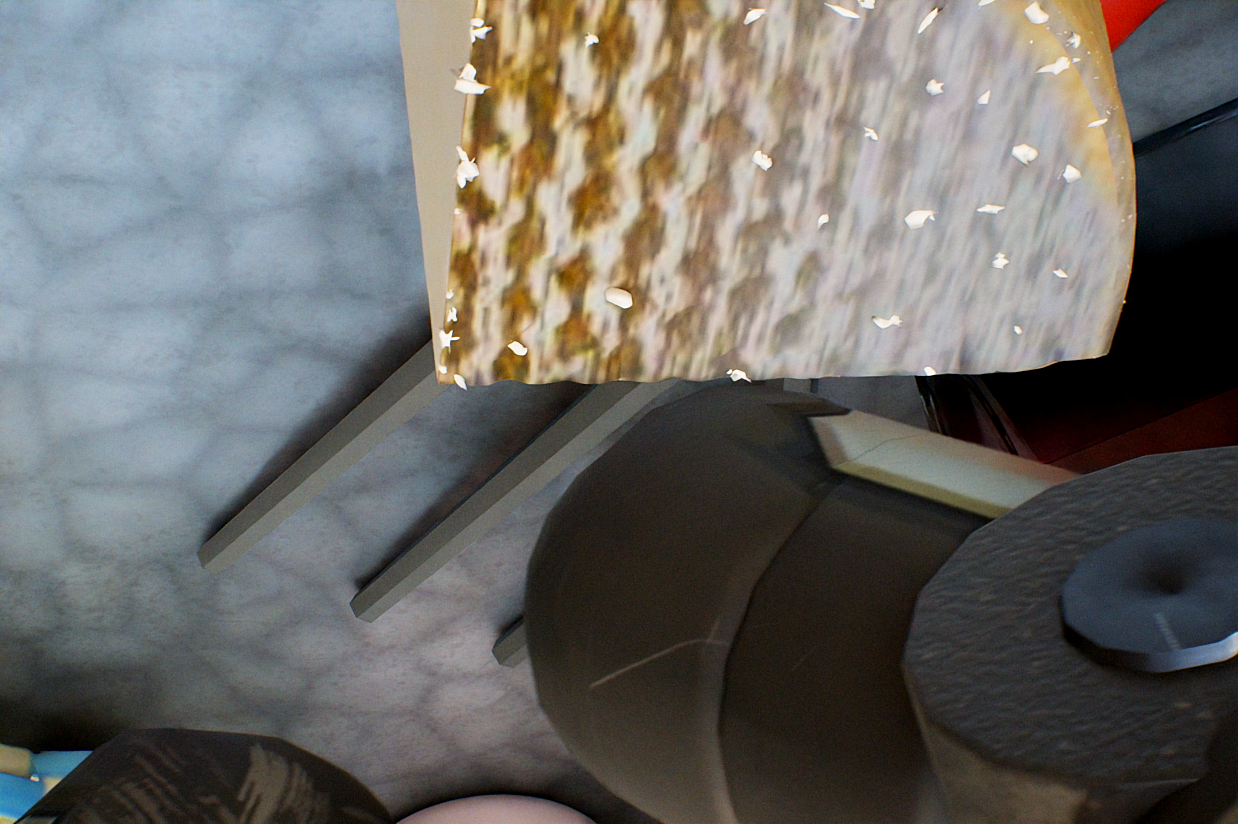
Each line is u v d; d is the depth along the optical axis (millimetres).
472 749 551
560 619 86
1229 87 425
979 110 256
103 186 409
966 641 71
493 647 516
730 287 270
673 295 269
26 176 405
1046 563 73
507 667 528
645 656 82
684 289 269
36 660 505
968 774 68
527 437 471
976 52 250
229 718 529
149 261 423
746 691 78
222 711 527
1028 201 267
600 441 475
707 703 80
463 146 249
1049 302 280
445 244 266
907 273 272
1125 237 276
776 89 249
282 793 97
